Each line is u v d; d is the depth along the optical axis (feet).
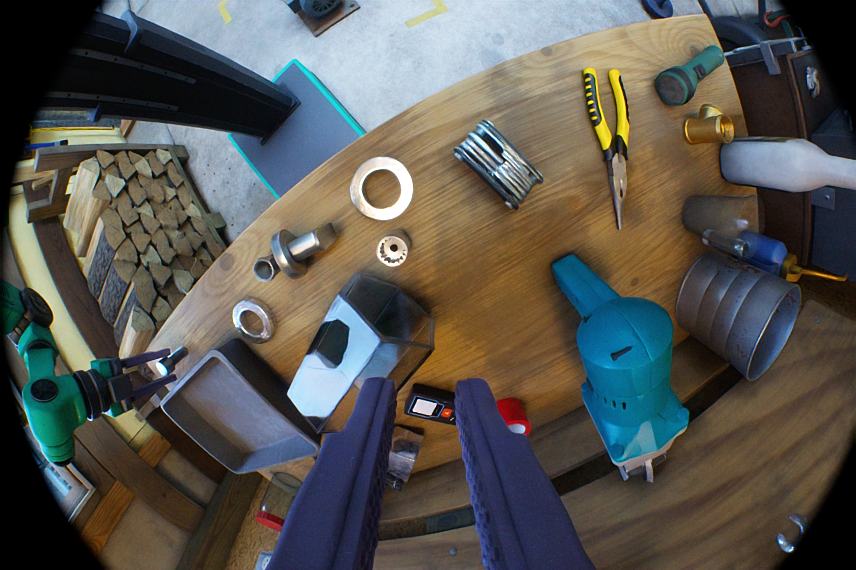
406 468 1.190
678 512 0.593
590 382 0.706
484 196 0.932
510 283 1.061
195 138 2.948
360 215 0.940
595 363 0.608
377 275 1.028
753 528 0.310
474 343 1.160
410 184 0.862
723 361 0.954
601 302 0.725
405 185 0.865
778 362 0.683
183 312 1.057
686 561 0.408
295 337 1.122
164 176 2.506
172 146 2.694
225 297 1.036
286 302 1.056
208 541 1.560
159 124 2.712
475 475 0.170
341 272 1.018
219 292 1.025
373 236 0.971
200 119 1.400
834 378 0.355
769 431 0.528
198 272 2.688
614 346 0.576
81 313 1.534
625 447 0.650
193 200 2.968
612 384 0.597
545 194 0.933
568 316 1.132
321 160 2.622
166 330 1.096
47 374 0.356
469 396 0.264
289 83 2.247
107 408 0.530
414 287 1.052
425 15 2.592
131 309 1.774
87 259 1.570
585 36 0.689
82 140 1.635
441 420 1.245
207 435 1.308
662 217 0.969
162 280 2.109
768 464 0.440
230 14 2.181
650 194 0.931
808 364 0.524
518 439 0.190
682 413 0.604
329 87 2.936
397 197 0.923
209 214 3.215
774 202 1.005
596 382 0.654
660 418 0.621
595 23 2.561
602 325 0.634
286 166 2.611
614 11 2.427
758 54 0.532
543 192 0.931
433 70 2.935
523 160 0.805
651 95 0.766
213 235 3.197
